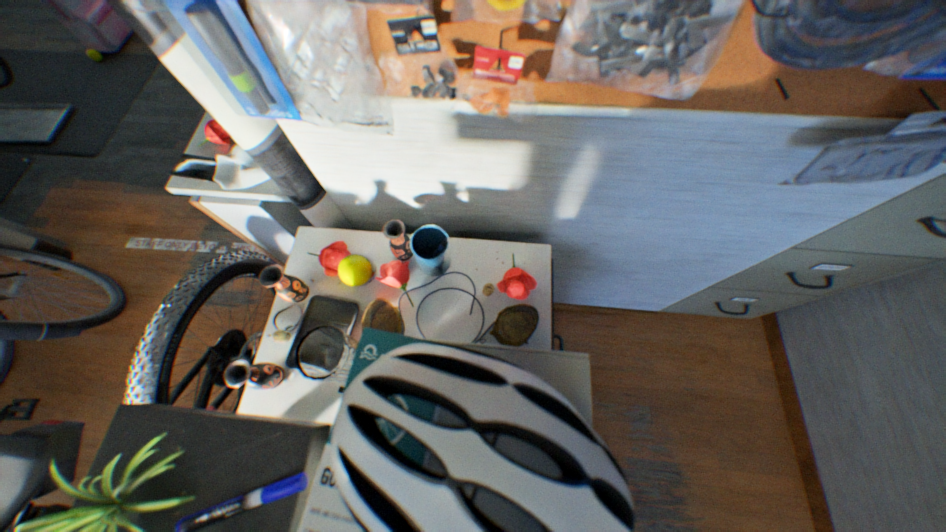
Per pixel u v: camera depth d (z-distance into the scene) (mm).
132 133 1995
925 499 888
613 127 529
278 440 393
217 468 384
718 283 1115
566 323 1464
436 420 383
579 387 403
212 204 938
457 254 755
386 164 672
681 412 1312
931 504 876
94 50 2209
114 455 392
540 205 754
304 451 388
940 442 869
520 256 748
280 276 629
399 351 276
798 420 1242
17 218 1780
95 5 2149
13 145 1980
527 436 259
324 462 335
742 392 1332
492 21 387
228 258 983
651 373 1372
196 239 1693
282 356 678
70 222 1759
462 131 569
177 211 1764
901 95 421
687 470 1235
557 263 1045
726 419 1297
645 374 1371
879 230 747
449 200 772
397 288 727
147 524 365
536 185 687
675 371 1372
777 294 1152
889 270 914
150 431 401
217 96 505
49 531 325
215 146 915
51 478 568
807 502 1186
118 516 346
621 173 627
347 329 691
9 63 2280
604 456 291
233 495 373
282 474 379
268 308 1536
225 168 870
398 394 259
